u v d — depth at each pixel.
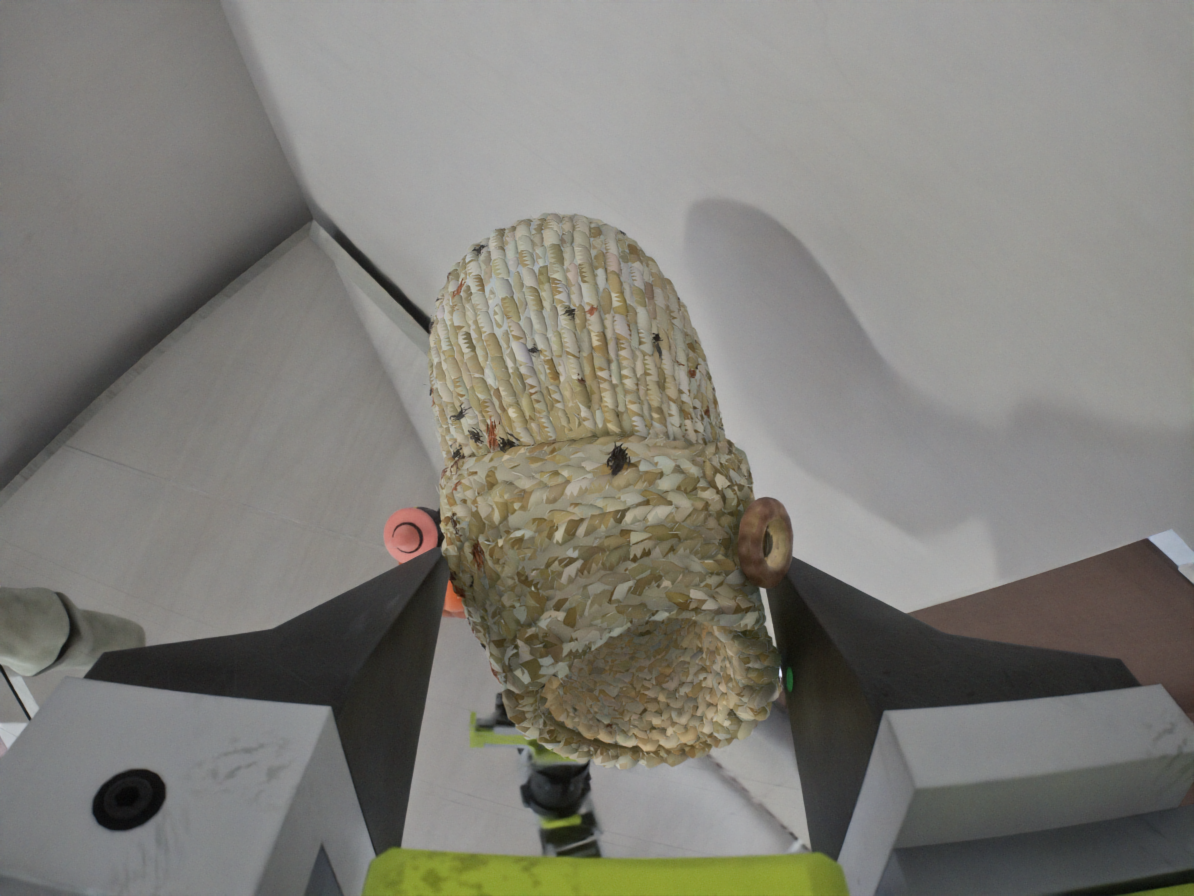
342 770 0.079
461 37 0.210
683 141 0.173
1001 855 0.067
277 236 0.544
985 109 0.107
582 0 0.160
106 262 0.427
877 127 0.127
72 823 0.058
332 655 0.090
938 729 0.072
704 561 0.116
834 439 0.217
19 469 0.477
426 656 0.121
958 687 0.081
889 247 0.147
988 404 0.155
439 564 0.132
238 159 0.458
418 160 0.309
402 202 0.366
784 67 0.133
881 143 0.129
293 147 0.455
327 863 0.072
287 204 0.527
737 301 0.205
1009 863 0.066
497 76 0.213
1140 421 0.123
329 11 0.264
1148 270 0.103
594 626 0.109
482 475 0.122
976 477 0.176
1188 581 0.203
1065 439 0.143
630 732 0.132
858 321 0.171
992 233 0.124
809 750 0.103
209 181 0.451
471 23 0.201
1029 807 0.067
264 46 0.354
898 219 0.139
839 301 0.172
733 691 0.122
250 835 0.060
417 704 0.114
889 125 0.125
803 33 0.124
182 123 0.400
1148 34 0.078
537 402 0.122
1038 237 0.116
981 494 0.179
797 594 0.113
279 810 0.063
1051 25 0.088
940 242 0.135
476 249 0.136
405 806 0.103
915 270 0.146
